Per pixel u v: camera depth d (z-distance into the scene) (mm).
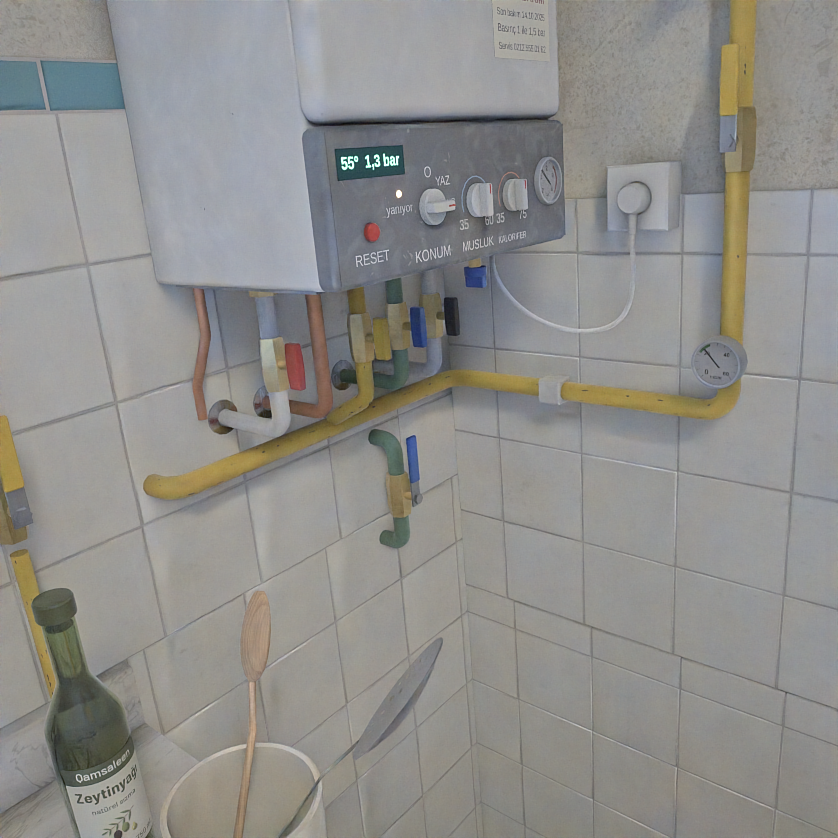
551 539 1270
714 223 958
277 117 669
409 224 741
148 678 937
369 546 1214
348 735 1239
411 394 1157
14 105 733
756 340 966
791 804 1121
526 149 871
